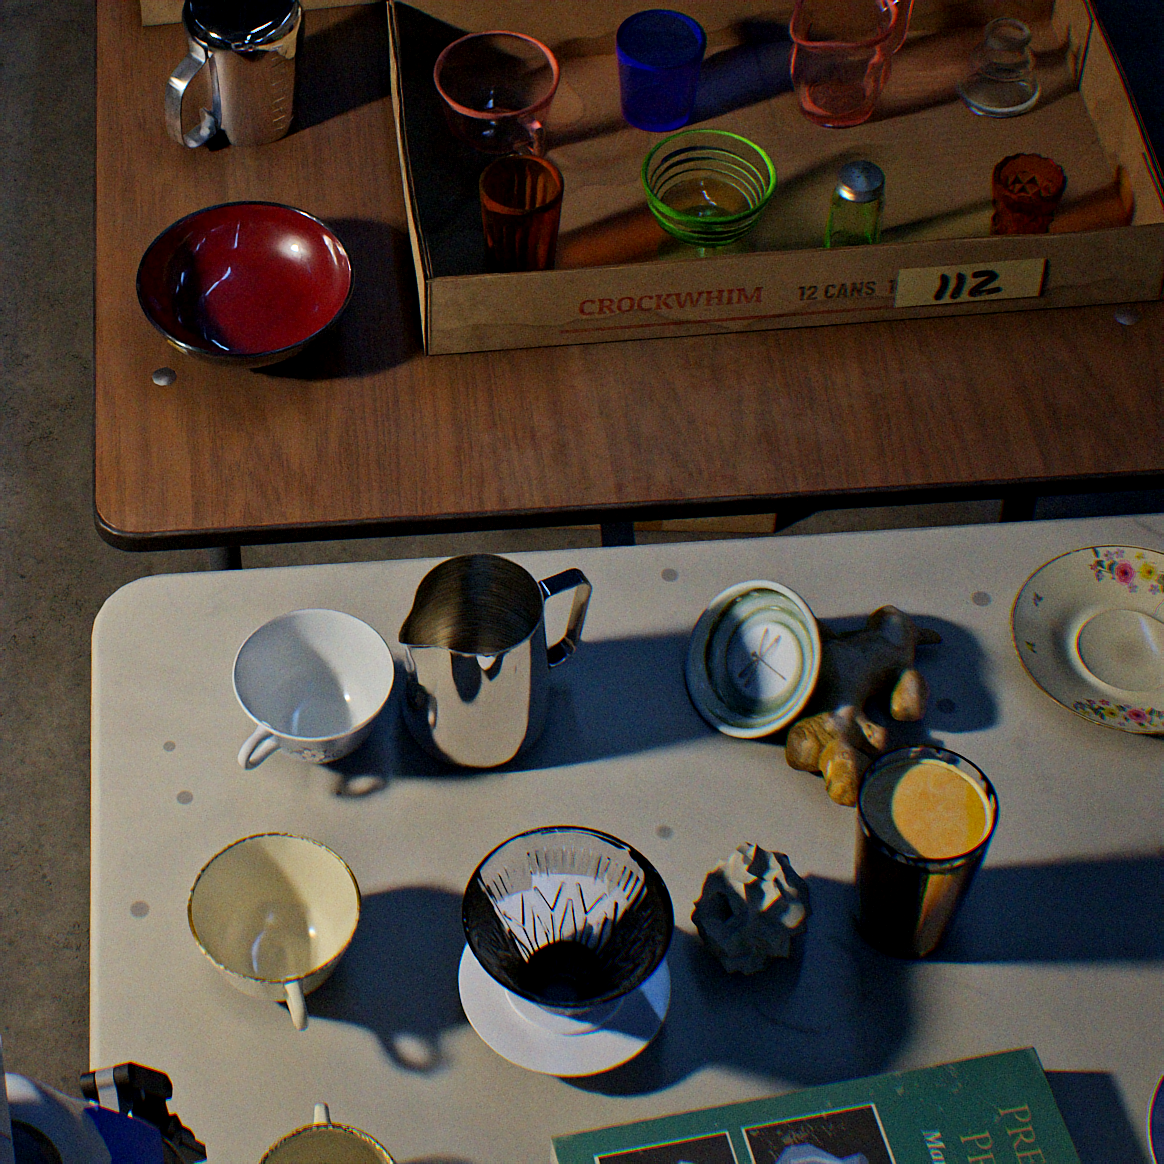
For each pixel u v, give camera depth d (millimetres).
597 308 1956
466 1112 1591
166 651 1821
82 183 3202
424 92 2162
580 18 2152
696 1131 1546
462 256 2041
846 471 1891
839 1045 1606
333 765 1754
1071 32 2123
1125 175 2026
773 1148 1537
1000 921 1654
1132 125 2003
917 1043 1604
